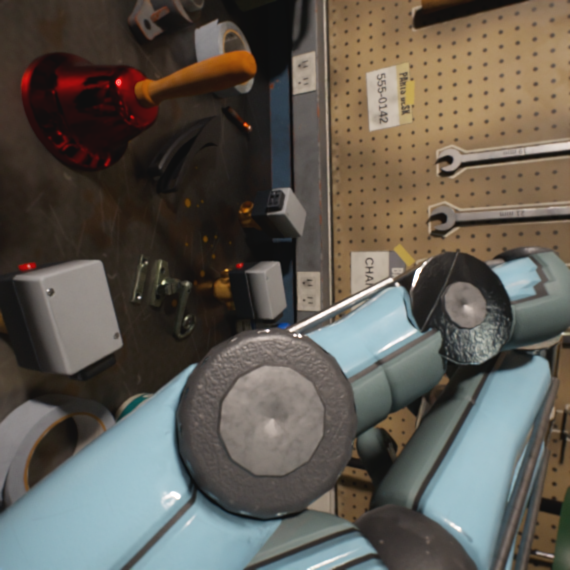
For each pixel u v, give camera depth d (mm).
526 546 71
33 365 308
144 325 506
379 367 53
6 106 352
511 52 639
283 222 672
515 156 634
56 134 379
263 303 600
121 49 472
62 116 373
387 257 741
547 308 64
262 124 803
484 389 68
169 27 523
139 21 478
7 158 353
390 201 735
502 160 651
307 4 761
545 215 617
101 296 320
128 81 363
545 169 625
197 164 608
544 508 481
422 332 57
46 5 385
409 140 716
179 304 528
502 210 643
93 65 375
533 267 67
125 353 477
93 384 435
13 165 358
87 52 429
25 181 368
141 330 501
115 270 464
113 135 390
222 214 670
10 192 355
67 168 407
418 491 50
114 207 463
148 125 394
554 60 614
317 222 768
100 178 445
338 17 766
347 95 764
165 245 543
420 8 699
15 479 316
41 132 374
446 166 678
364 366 54
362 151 755
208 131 581
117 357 466
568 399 622
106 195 453
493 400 67
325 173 791
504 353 77
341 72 767
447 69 683
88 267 309
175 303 561
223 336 670
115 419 451
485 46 656
